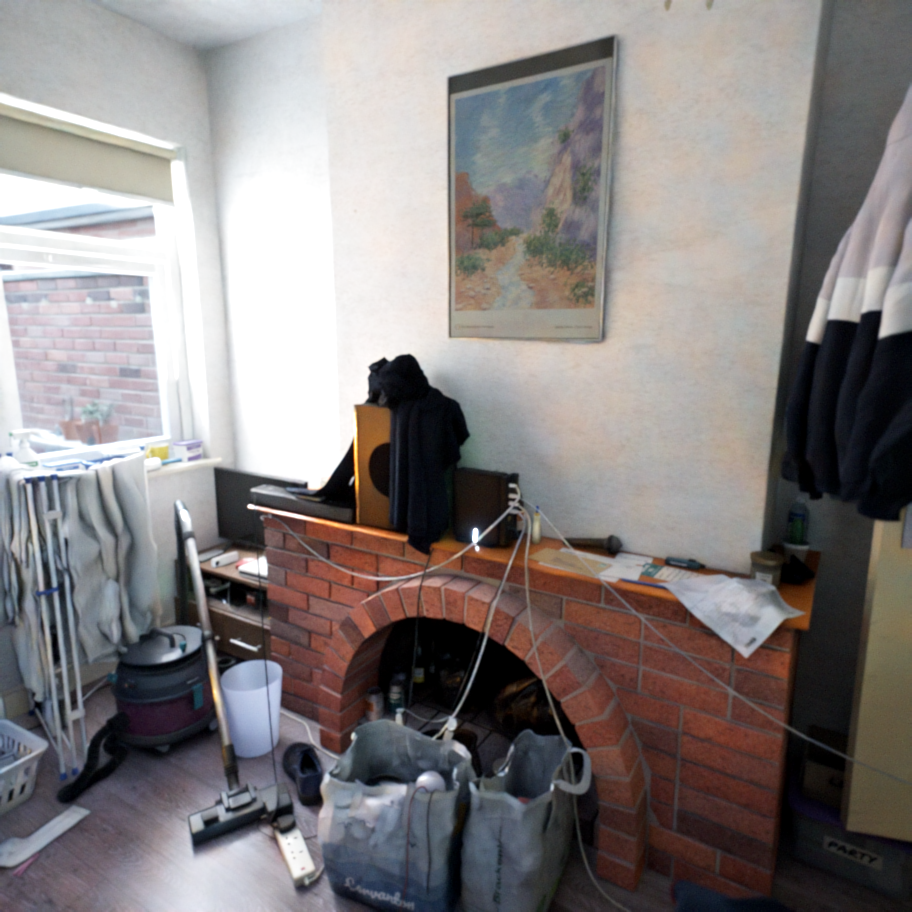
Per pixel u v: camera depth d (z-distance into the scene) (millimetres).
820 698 2000
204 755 2292
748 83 1563
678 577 1715
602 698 1738
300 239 2818
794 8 1495
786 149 1543
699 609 1561
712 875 1718
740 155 1594
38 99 2398
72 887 1775
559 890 1750
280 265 2907
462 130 1954
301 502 2276
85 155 2605
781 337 1610
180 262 3054
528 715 2105
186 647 2274
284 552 2413
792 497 1946
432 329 2152
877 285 1312
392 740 1901
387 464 2045
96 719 2510
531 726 2101
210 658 2275
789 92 1523
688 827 1730
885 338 1257
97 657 2201
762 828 1623
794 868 1833
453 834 1654
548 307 1901
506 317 1979
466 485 1957
